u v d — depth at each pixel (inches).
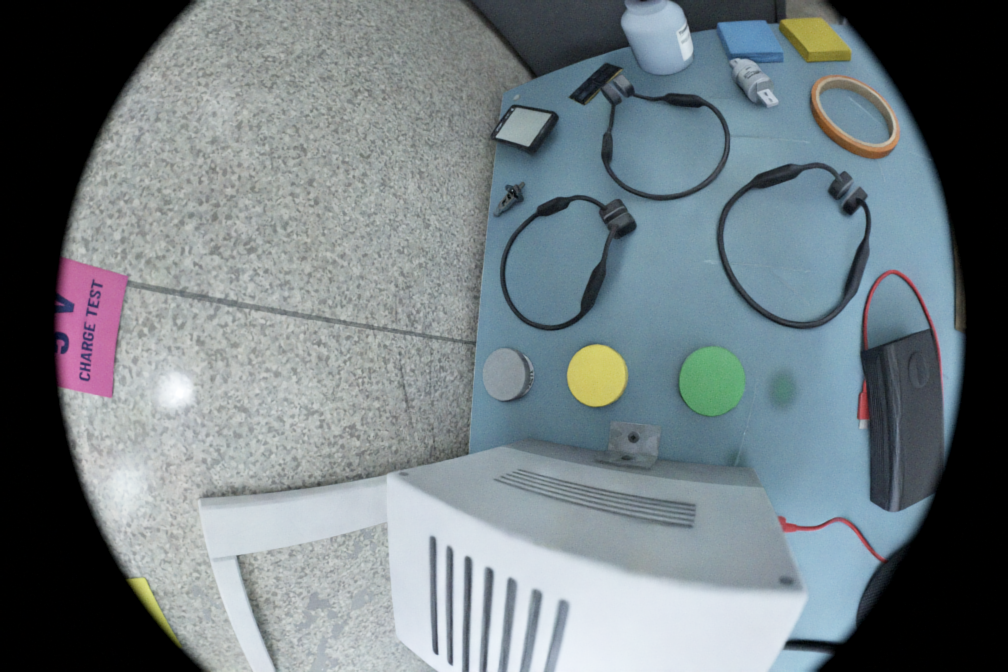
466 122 13.20
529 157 12.36
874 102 3.85
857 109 4.46
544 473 6.86
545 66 17.08
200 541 4.36
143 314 3.95
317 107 7.28
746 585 2.20
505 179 12.98
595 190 10.37
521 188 11.61
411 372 11.03
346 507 7.81
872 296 4.77
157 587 2.76
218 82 4.43
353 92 8.23
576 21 12.97
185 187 4.52
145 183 3.55
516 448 9.01
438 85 11.51
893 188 4.05
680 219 8.51
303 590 6.49
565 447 9.40
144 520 3.19
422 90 10.79
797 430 5.84
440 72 11.52
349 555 8.15
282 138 6.57
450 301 12.71
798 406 5.93
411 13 9.54
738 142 7.38
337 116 7.93
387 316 10.19
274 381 6.95
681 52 7.67
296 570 6.51
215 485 5.15
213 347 5.55
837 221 5.48
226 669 3.16
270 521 5.80
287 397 7.24
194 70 3.68
